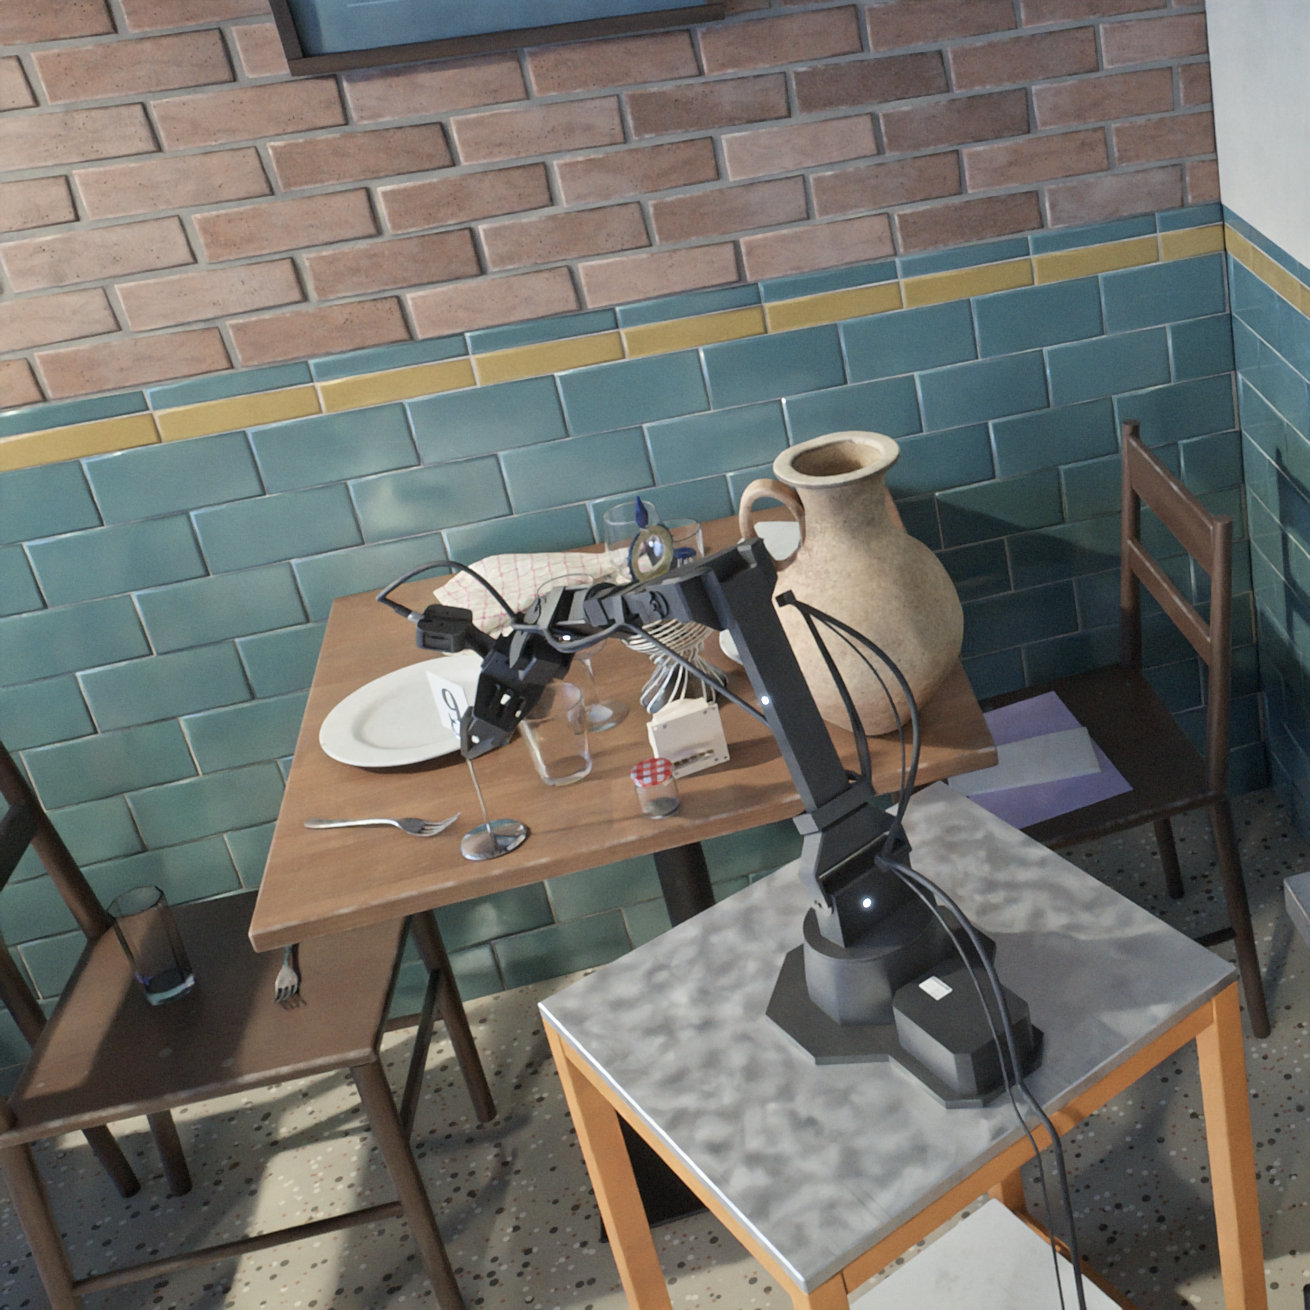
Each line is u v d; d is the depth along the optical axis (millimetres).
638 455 2629
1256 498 2930
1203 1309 2237
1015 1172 2198
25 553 2416
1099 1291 1973
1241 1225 1783
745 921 1789
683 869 2419
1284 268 2555
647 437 2624
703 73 2460
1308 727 2909
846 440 2047
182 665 2536
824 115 2533
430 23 2317
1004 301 2719
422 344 2474
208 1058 2128
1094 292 2760
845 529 1990
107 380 2366
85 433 2381
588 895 2877
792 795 2013
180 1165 2540
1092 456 2866
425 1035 2389
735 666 2287
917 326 2690
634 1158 2529
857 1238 1416
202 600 2510
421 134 2373
